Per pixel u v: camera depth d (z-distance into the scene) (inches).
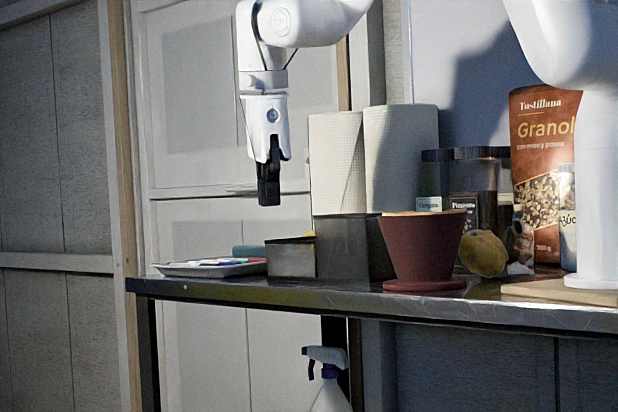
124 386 104.27
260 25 54.54
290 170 85.74
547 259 58.57
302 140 84.26
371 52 74.12
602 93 41.85
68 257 111.27
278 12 53.14
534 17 39.75
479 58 65.48
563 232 52.69
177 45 96.88
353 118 68.07
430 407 74.59
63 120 113.61
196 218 96.81
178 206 98.96
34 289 122.46
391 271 55.81
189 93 96.02
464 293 45.43
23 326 125.62
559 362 65.63
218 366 96.08
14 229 125.30
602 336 38.92
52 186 116.77
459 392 72.33
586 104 42.53
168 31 97.83
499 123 64.70
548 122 58.83
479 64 65.52
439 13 67.72
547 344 66.23
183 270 61.26
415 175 64.71
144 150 100.92
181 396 101.35
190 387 99.99
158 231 102.05
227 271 59.47
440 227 47.02
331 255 53.59
